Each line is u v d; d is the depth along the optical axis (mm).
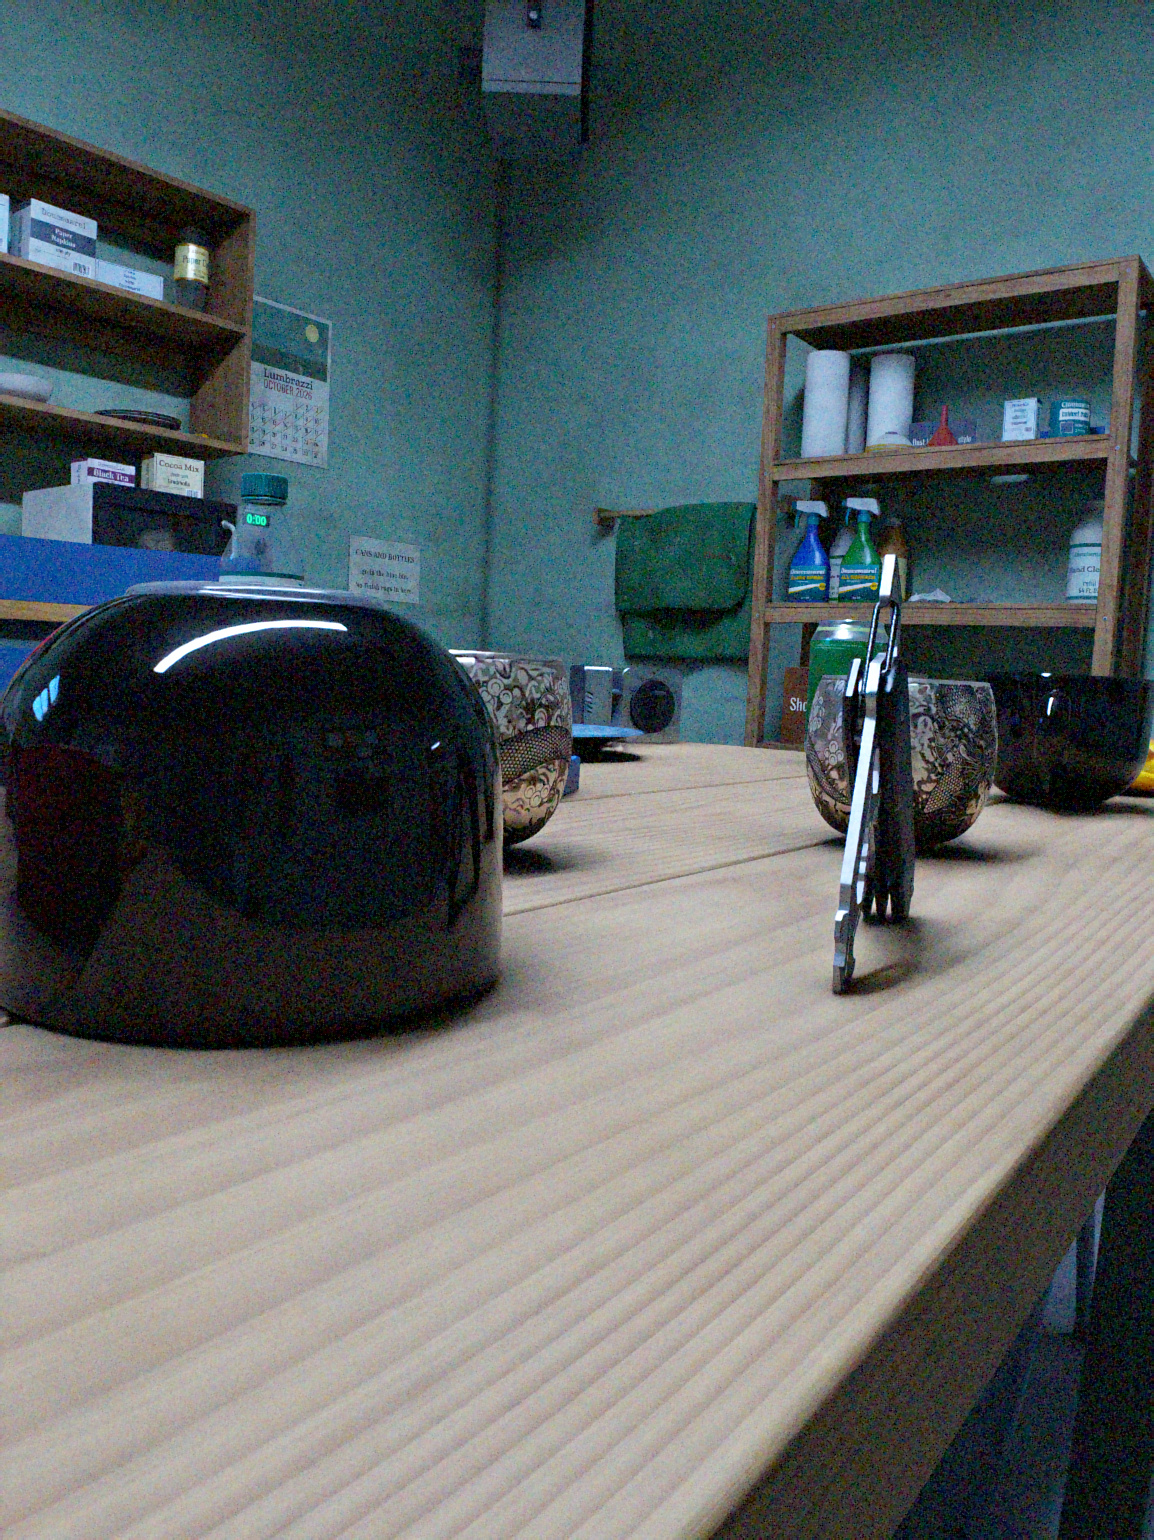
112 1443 87
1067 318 2570
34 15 2432
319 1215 128
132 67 2636
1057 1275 1493
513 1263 120
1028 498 2694
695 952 264
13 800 187
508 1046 191
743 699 3229
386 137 3294
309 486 3210
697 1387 99
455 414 3649
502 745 350
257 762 180
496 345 3765
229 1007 180
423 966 199
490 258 3703
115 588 1356
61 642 195
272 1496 83
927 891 358
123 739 178
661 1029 204
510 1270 118
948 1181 145
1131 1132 238
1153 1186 814
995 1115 168
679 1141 154
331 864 185
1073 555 2499
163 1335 103
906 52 2815
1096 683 618
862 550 2678
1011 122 2661
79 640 192
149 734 178
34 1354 98
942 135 2771
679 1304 113
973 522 2783
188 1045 183
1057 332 2627
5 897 189
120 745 178
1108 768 627
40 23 2445
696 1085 176
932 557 2855
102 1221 123
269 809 180
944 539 2832
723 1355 104
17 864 186
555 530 3640
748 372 3164
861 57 2893
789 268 3064
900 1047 199
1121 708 621
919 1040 204
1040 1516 1033
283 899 182
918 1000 230
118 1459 86
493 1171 142
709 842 448
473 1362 102
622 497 3465
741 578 3120
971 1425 1171
